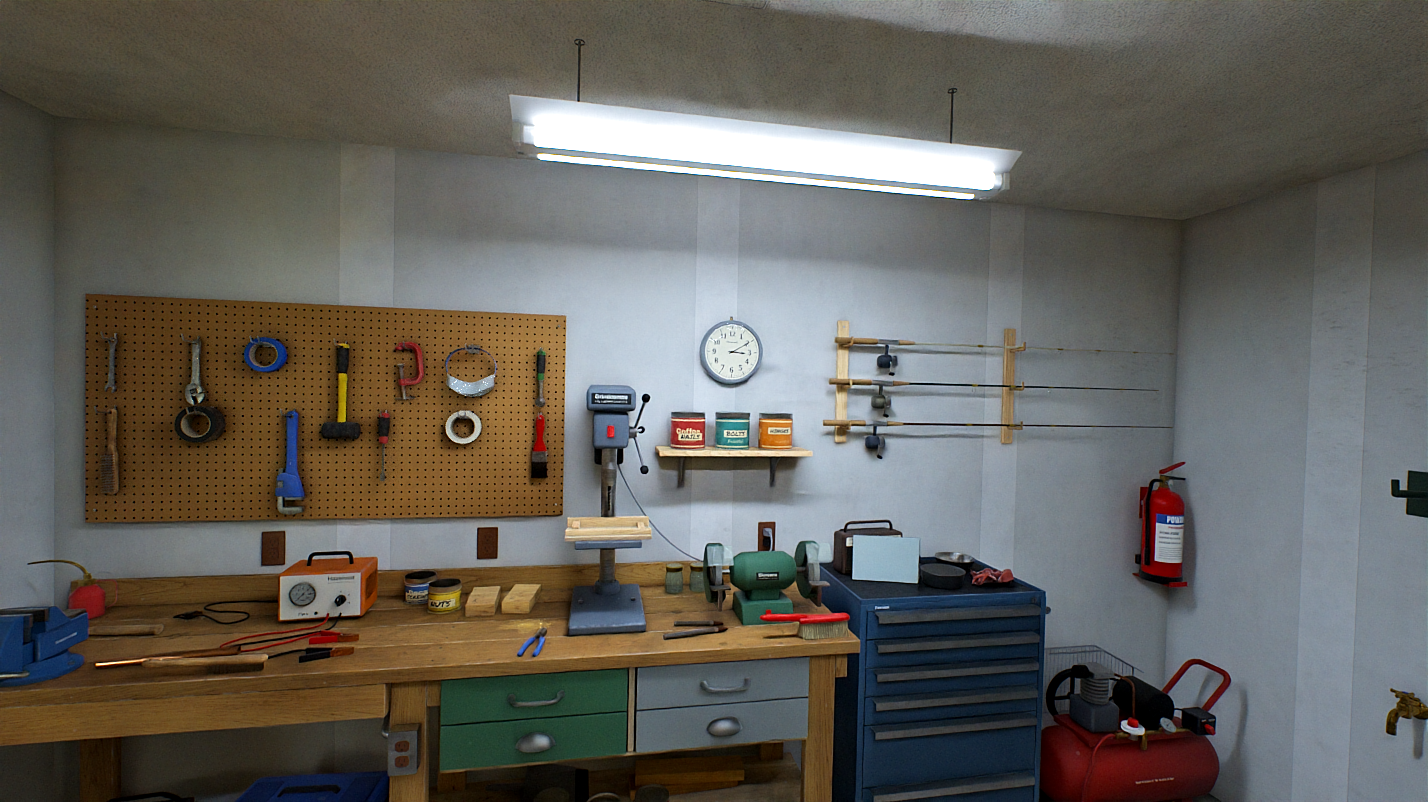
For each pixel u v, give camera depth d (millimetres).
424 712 1613
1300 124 1755
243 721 1497
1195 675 2604
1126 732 2230
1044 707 2438
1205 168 2101
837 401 2391
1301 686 2211
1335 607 2113
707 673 1725
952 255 2492
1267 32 1324
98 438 1915
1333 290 2137
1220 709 2497
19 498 1804
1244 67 1464
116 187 1928
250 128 1953
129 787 1976
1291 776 2238
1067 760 2216
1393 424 1969
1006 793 2073
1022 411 2572
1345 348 2099
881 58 1461
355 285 2067
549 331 2170
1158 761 2240
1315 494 2179
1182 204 2490
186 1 1303
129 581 1942
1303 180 2193
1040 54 1429
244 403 1991
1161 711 2294
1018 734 2076
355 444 2058
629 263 2242
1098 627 2671
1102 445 2652
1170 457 2721
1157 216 2660
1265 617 2335
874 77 1550
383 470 2049
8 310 1759
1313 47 1375
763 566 1939
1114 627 2687
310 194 2034
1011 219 2538
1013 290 2548
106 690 1439
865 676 1964
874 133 1882
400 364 2056
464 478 2128
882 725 1978
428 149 2093
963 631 2026
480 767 1630
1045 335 2584
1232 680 2452
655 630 1844
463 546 2155
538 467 2146
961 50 1420
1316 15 1262
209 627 1790
